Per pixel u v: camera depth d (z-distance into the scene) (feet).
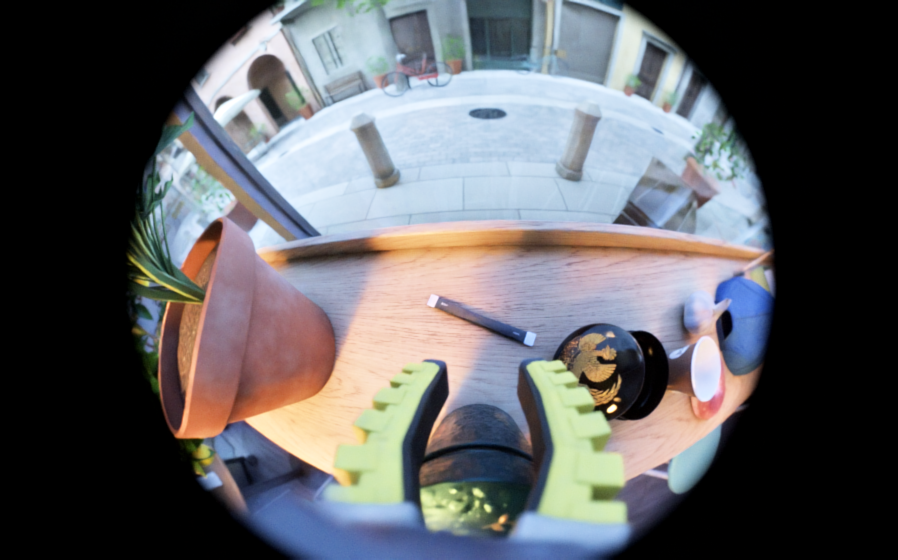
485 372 0.547
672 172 3.211
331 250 0.775
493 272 0.677
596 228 0.586
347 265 0.776
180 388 0.166
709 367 0.256
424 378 0.249
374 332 0.642
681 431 0.283
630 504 1.351
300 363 0.418
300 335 0.437
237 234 0.280
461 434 0.280
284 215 1.090
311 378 0.470
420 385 0.233
